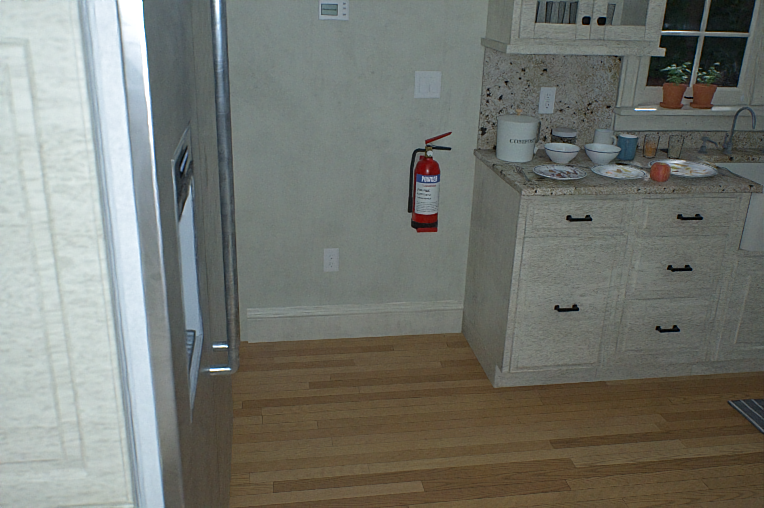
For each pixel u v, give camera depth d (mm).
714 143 3192
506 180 2797
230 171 1436
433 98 3102
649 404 2986
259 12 2859
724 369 3237
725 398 3050
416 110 3108
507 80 3106
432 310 3453
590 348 2956
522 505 2386
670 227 2812
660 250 2841
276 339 3376
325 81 2999
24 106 803
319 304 3367
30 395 921
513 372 2942
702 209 2805
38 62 780
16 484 963
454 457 2612
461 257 3401
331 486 2441
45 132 807
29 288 870
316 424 2772
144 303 928
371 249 3310
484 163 3067
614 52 2808
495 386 3062
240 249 3204
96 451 965
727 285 2981
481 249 3182
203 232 1513
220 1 1314
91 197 842
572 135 3098
